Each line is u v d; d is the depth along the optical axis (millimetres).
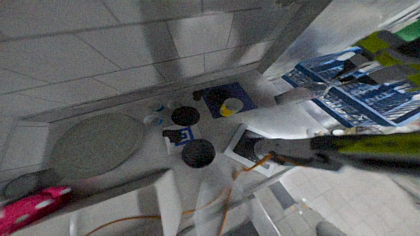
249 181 281
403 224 830
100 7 151
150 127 354
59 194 241
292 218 838
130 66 264
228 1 200
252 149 254
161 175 242
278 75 496
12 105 255
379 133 93
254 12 239
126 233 224
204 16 211
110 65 243
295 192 923
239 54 370
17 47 161
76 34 170
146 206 246
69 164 275
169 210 200
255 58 433
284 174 285
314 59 410
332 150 113
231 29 261
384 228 817
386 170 99
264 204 879
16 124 292
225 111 315
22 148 280
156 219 235
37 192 262
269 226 225
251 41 327
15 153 267
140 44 220
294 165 187
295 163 170
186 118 358
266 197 902
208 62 354
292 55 404
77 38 176
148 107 358
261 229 222
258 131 341
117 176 282
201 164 271
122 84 315
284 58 405
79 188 267
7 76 194
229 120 372
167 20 195
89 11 151
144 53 243
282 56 383
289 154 161
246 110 392
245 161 295
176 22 204
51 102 288
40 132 326
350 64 198
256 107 400
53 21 149
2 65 176
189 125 313
